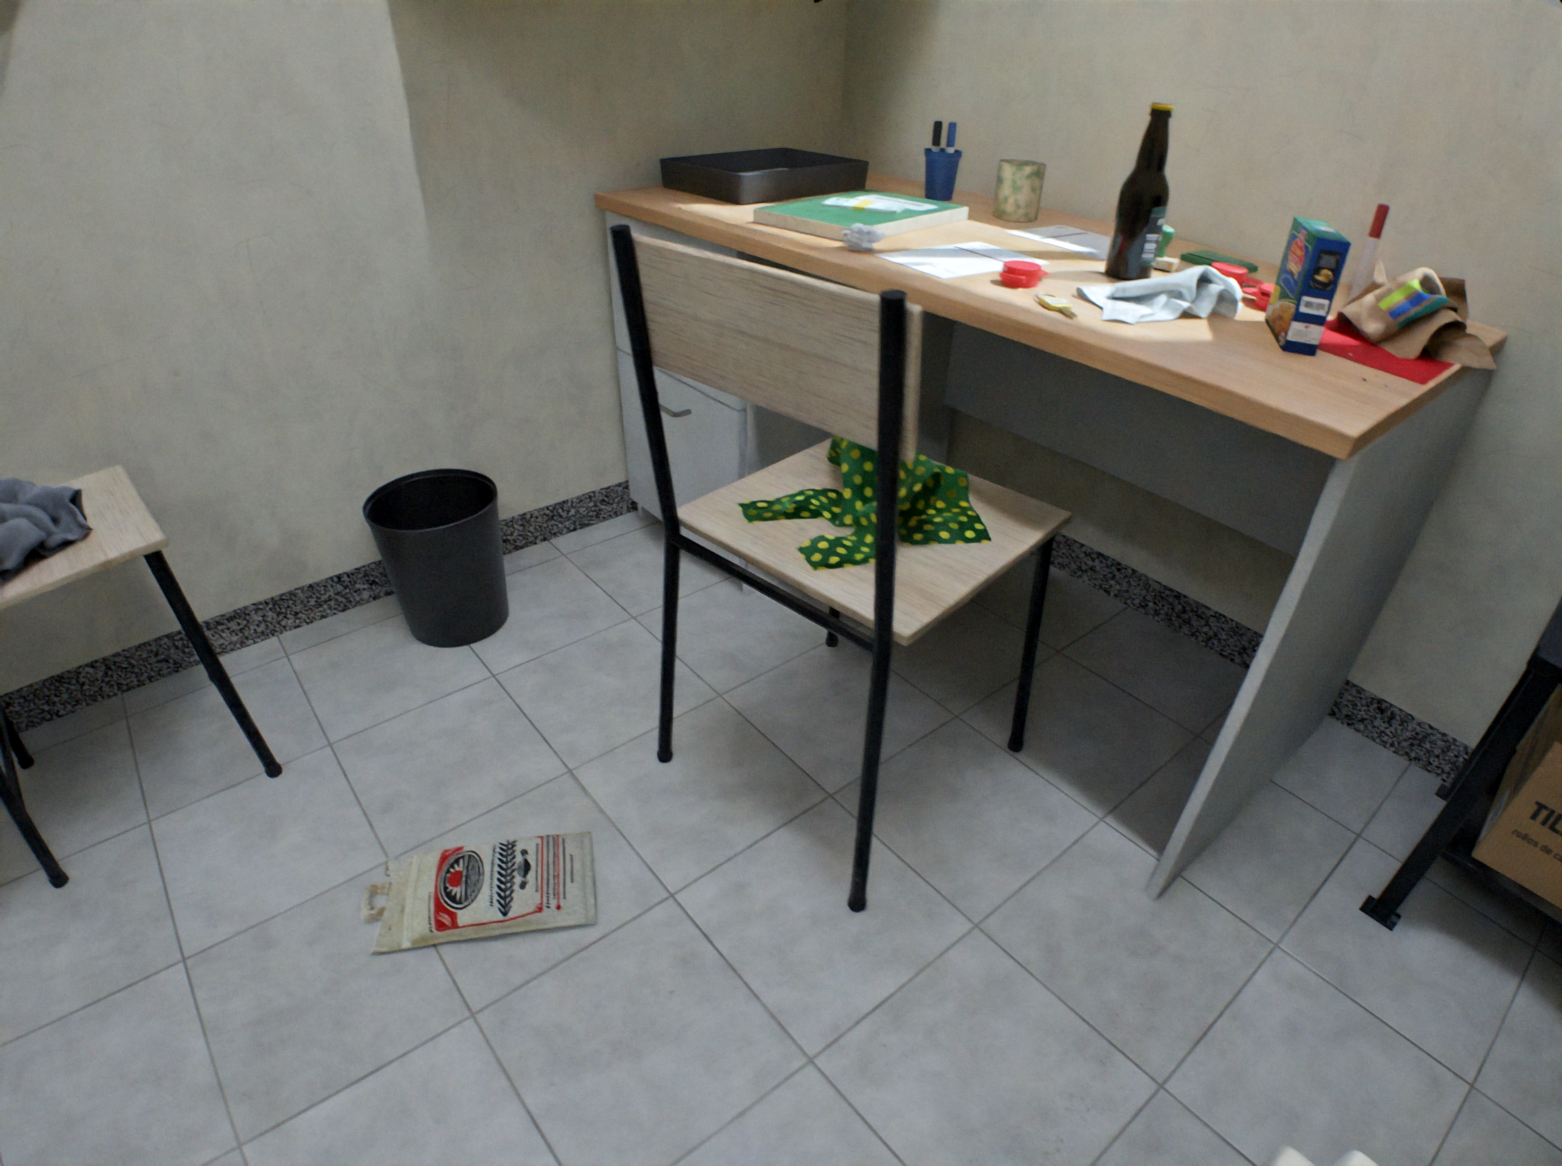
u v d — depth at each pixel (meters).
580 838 1.236
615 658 1.601
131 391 1.273
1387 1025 1.007
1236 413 0.809
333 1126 0.897
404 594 1.545
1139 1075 0.971
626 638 1.652
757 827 1.279
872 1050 1.001
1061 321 0.965
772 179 1.507
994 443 1.900
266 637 1.621
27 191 1.048
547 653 1.610
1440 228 1.091
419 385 1.587
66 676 1.397
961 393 1.838
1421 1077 0.945
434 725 1.443
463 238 1.506
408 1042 0.988
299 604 1.635
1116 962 1.099
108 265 1.169
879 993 1.063
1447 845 1.060
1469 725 1.297
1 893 1.107
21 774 1.301
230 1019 0.992
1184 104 1.308
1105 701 1.528
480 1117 0.919
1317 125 1.166
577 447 1.877
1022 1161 0.892
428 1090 0.941
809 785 1.350
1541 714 1.198
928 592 0.998
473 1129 0.908
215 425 1.384
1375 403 0.796
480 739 1.419
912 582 1.014
